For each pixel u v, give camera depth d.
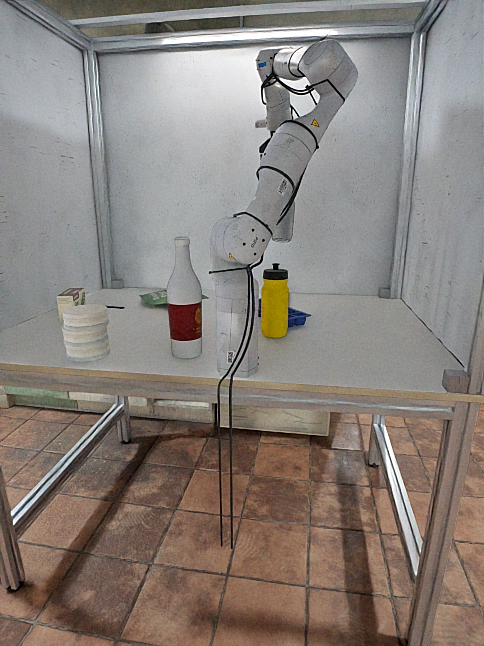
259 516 1.492
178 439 1.983
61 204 1.427
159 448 1.909
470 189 0.921
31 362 0.939
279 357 0.976
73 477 1.698
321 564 1.288
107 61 1.526
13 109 1.161
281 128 0.810
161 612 1.129
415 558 1.052
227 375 0.867
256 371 0.892
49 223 1.361
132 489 1.631
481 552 1.322
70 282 1.509
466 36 0.965
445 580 1.223
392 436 2.008
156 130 1.572
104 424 1.701
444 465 0.848
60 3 2.145
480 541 1.367
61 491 1.613
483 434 2.017
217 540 1.383
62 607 1.137
